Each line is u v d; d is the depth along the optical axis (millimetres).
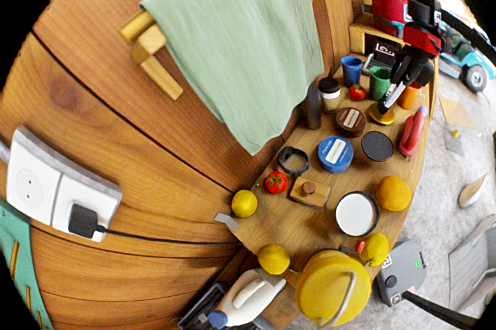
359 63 397
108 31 79
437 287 391
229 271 593
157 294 352
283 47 171
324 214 354
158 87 170
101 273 184
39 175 57
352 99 449
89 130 121
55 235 98
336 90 366
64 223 94
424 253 570
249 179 435
